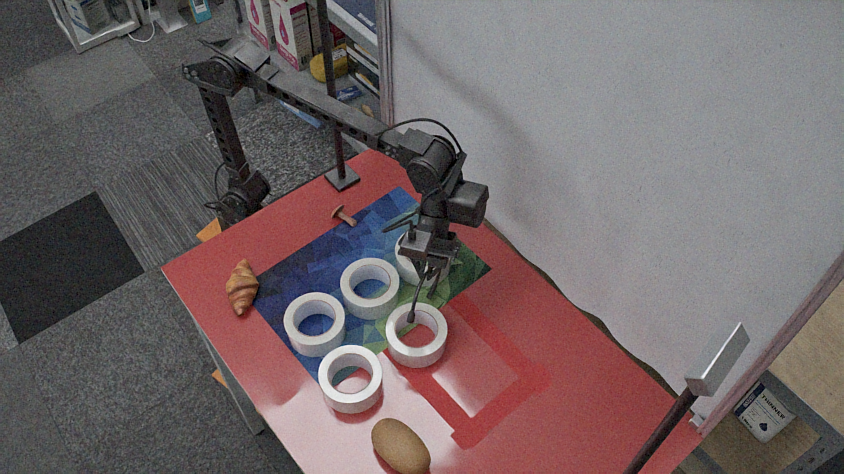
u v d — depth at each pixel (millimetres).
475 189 1164
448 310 1355
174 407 2132
